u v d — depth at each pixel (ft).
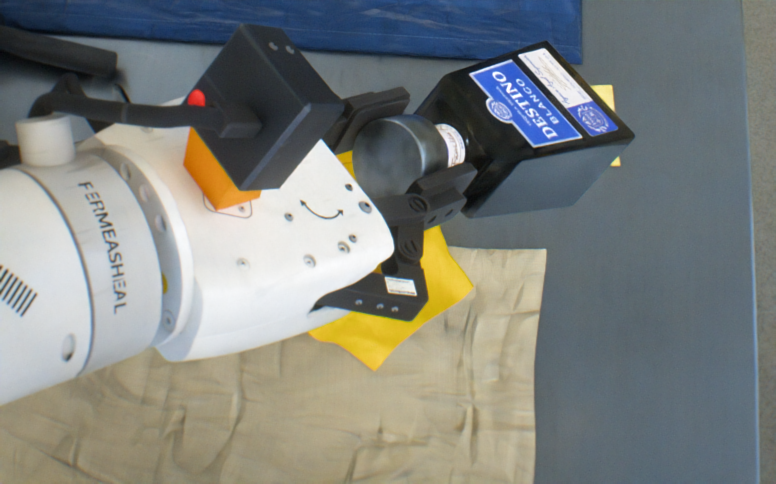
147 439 2.373
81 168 1.183
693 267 2.650
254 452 2.372
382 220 1.438
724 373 2.508
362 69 2.916
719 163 2.804
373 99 1.653
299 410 2.429
